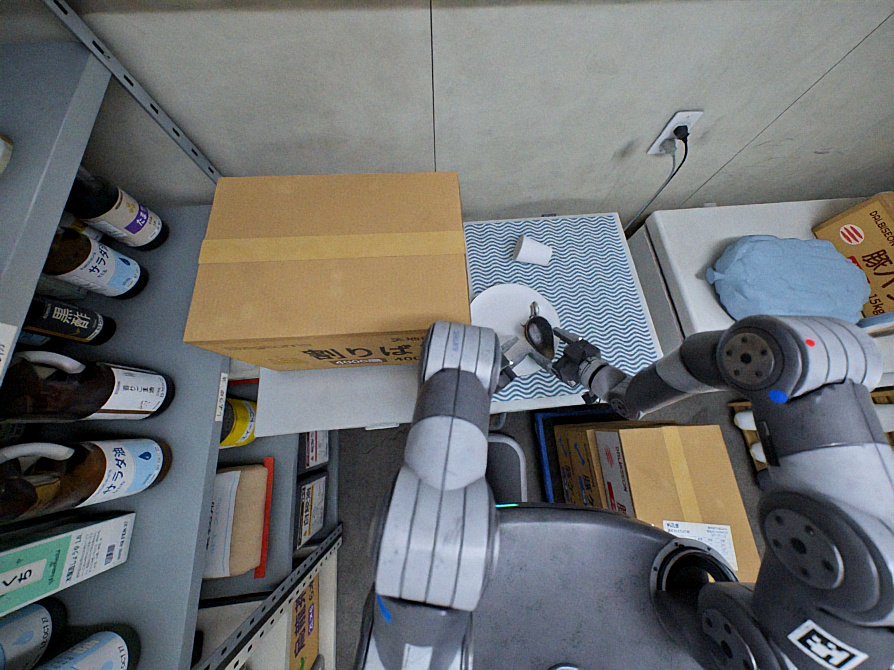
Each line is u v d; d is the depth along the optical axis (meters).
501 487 1.260
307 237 0.561
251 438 1.003
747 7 0.563
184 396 0.687
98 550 0.543
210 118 0.657
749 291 0.786
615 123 0.766
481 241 0.917
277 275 0.536
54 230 0.415
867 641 0.236
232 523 0.859
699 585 0.417
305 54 0.564
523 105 0.698
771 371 0.286
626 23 0.567
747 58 0.649
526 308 0.845
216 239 0.554
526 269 0.892
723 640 0.317
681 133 0.769
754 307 0.786
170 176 0.787
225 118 0.660
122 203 0.691
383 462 1.503
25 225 0.386
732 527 0.851
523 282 0.878
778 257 0.801
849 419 0.255
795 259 0.800
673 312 0.938
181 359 0.712
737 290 0.808
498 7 0.527
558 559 0.422
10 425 0.609
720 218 0.971
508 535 0.429
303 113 0.666
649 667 0.388
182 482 0.634
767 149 0.900
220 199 0.582
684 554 0.423
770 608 0.282
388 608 0.239
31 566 0.456
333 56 0.571
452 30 0.551
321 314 0.516
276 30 0.527
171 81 0.585
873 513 0.234
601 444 1.024
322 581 1.273
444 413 0.277
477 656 0.387
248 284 0.529
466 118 0.714
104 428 0.661
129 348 0.717
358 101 0.653
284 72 0.588
